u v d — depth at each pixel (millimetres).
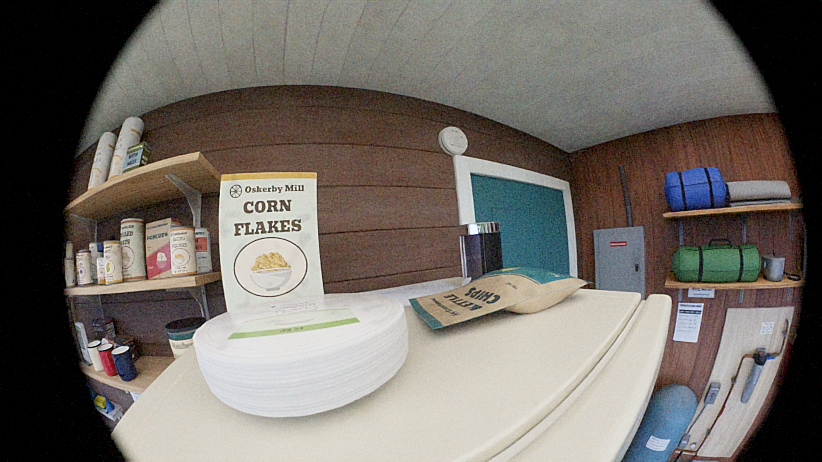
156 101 224
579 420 96
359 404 144
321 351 116
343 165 677
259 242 321
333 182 662
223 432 75
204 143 422
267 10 224
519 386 151
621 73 499
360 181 707
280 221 346
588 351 176
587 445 74
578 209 1460
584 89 676
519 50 523
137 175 169
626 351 152
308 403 104
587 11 280
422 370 196
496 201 1025
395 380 180
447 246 868
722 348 456
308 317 184
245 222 305
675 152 746
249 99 490
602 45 396
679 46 196
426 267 821
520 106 887
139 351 236
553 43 459
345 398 120
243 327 145
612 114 819
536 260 1171
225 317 168
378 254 734
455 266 888
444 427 117
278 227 344
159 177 239
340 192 674
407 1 333
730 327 432
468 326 305
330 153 654
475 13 382
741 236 401
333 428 113
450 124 899
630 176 1068
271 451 77
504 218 1040
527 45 493
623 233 1104
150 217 317
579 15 307
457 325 314
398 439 107
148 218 312
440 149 865
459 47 529
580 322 249
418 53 550
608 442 70
